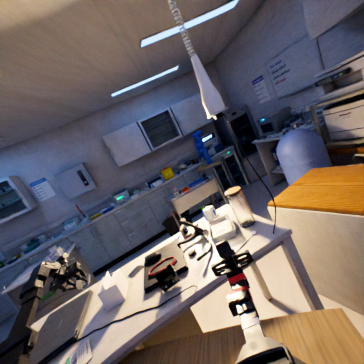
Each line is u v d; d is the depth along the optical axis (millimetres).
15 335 779
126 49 2531
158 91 4684
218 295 2296
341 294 1672
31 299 870
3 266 3743
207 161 4040
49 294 2531
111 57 2545
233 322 1949
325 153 2398
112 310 1242
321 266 1675
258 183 4633
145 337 1045
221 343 931
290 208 1645
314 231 1560
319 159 2379
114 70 2914
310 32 2542
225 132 4736
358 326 1599
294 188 1861
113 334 1073
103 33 2064
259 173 4839
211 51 4198
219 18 2984
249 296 688
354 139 2397
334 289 1697
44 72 2251
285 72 3464
